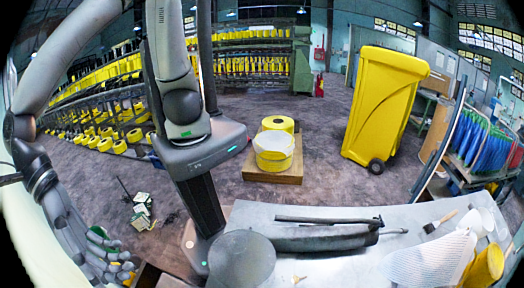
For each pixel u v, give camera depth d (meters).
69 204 0.100
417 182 1.287
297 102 3.759
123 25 8.017
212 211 0.816
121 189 1.389
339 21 7.307
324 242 0.284
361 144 1.744
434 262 0.147
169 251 0.939
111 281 0.098
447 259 0.125
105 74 1.949
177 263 0.871
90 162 1.721
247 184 1.606
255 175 1.594
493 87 1.578
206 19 0.448
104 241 0.143
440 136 1.452
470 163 0.679
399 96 1.232
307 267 0.279
